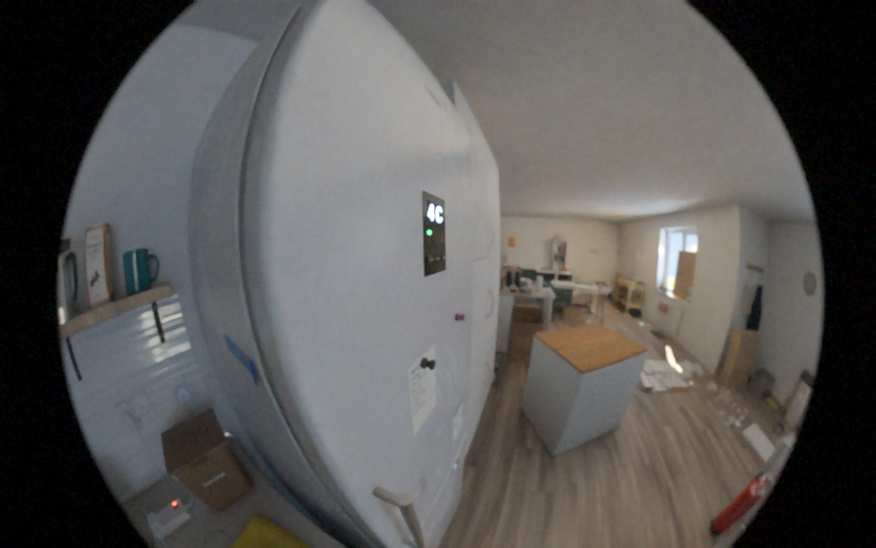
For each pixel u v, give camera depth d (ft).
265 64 0.299
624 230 16.451
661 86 1.124
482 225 3.523
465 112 2.365
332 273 0.587
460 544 2.233
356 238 0.667
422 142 0.996
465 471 4.015
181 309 1.094
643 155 3.737
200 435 0.769
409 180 0.929
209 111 0.814
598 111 2.715
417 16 1.159
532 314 9.028
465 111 2.363
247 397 0.798
